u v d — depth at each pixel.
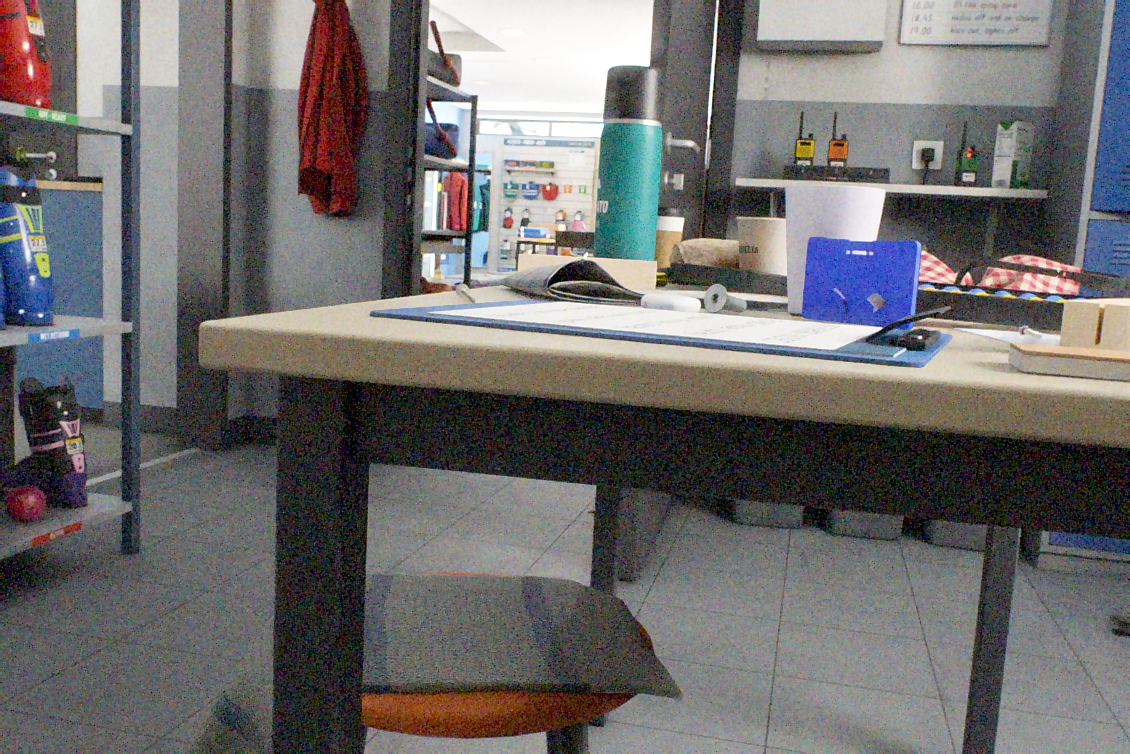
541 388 0.508
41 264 2.198
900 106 3.146
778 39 3.063
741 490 0.535
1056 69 3.035
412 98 3.532
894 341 0.606
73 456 2.361
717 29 3.293
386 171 3.544
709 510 3.194
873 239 0.846
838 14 3.015
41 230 2.212
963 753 1.635
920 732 1.776
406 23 3.466
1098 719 1.867
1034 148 3.073
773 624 2.250
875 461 0.519
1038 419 0.464
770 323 0.698
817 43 3.077
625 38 8.788
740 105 3.256
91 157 5.091
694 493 0.540
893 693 1.929
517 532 2.841
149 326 3.847
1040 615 2.404
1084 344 0.611
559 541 2.778
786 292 1.079
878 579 2.605
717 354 0.519
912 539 2.993
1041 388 0.463
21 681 1.779
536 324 0.600
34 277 2.186
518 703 0.773
